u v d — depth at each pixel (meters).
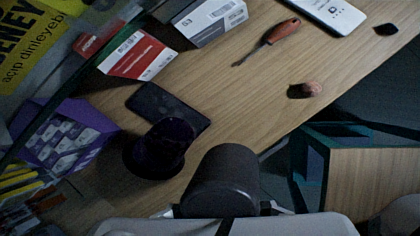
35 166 0.752
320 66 0.415
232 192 0.212
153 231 0.182
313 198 1.303
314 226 0.173
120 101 0.500
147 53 0.377
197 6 0.372
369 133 1.068
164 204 0.509
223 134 0.466
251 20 0.429
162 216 0.224
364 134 1.073
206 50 0.453
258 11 0.424
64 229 1.195
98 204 1.117
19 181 0.518
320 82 0.419
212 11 0.368
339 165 0.461
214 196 0.217
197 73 0.461
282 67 0.429
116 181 0.526
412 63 1.104
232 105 0.456
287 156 1.306
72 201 1.150
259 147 0.455
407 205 0.409
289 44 0.421
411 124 1.146
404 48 1.103
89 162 0.527
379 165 0.444
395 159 0.436
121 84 0.495
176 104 0.466
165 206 0.509
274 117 0.443
